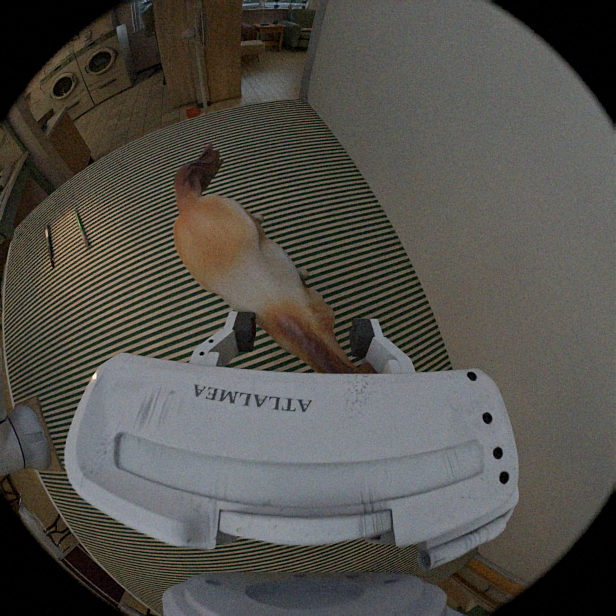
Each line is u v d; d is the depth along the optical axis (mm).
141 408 71
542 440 230
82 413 57
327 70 435
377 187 526
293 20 1727
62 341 355
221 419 74
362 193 546
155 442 64
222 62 1232
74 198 427
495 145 206
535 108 107
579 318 164
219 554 308
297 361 439
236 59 1254
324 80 474
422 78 239
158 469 57
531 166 169
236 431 72
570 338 183
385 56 263
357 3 176
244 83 1831
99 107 1556
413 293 507
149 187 469
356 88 395
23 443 172
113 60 974
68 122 753
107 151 1415
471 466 62
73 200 425
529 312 257
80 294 388
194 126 532
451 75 188
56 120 573
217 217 113
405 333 483
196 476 58
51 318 357
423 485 60
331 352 133
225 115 556
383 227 532
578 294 161
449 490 55
